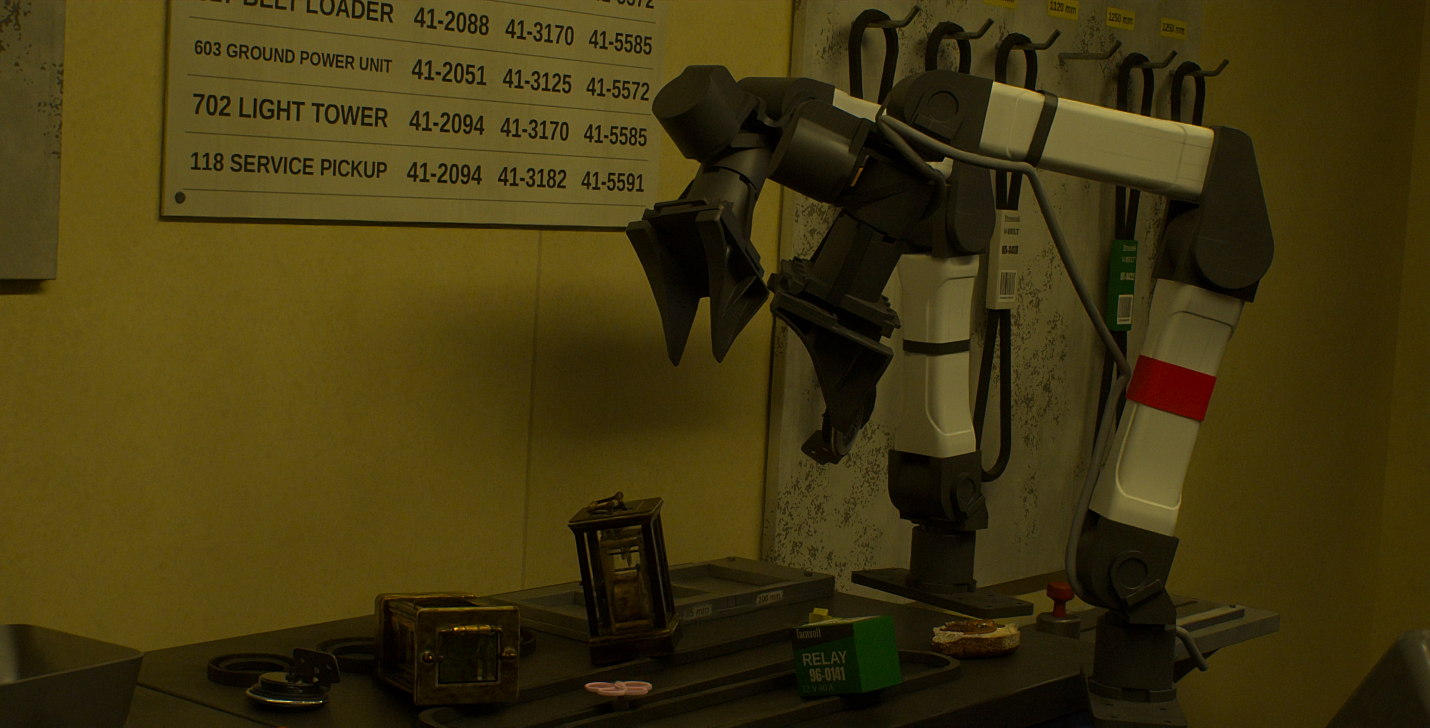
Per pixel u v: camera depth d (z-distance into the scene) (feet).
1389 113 11.858
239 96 5.744
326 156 5.997
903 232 5.454
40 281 5.352
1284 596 11.401
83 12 5.372
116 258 5.518
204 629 5.855
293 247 5.965
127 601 5.649
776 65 7.570
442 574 6.538
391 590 6.380
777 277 5.574
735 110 6.064
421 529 6.451
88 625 5.562
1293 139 10.930
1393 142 11.943
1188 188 5.478
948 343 6.805
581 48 6.755
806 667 5.551
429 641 5.131
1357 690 8.917
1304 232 11.144
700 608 6.435
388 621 5.425
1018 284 8.841
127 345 5.571
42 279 5.303
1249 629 9.481
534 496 6.823
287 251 5.950
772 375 7.729
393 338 6.288
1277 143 10.789
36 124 5.245
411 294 6.326
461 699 5.162
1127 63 9.152
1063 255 5.526
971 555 6.967
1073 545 5.646
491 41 6.448
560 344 6.847
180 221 5.662
